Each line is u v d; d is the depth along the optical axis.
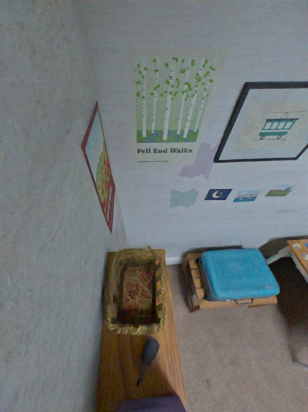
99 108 0.535
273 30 0.449
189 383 1.346
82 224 0.322
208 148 0.734
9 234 0.140
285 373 1.389
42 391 0.174
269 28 0.445
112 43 0.447
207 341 1.514
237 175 0.881
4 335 0.130
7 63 0.146
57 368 0.206
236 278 1.269
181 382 0.375
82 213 0.325
